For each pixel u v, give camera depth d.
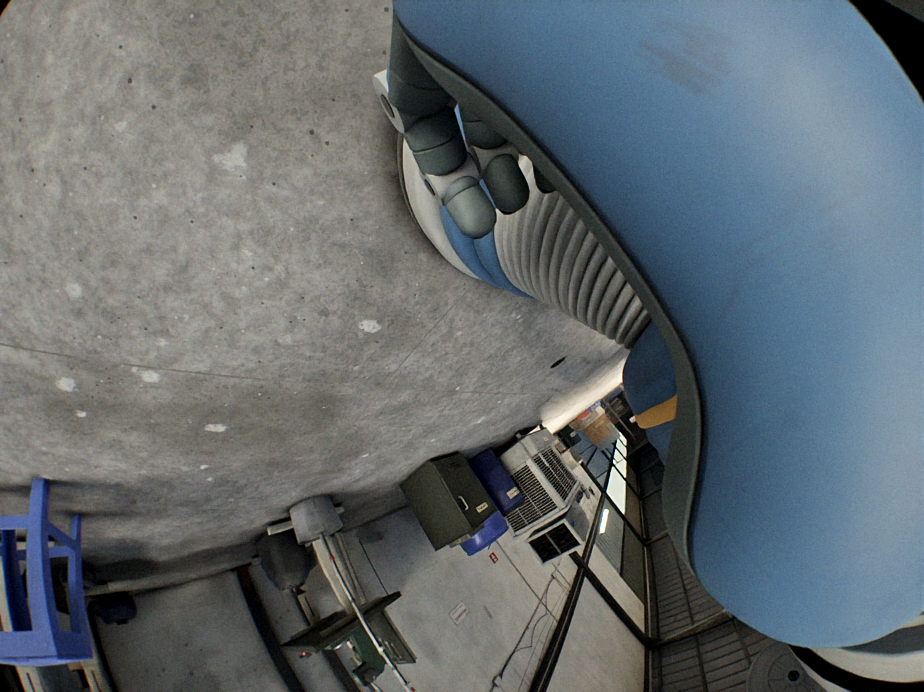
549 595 3.617
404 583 2.249
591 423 10.237
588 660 2.842
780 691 0.093
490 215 0.118
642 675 3.071
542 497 3.150
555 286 0.347
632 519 9.778
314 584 1.559
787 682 0.096
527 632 2.735
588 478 9.521
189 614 0.592
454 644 2.012
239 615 0.890
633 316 0.292
